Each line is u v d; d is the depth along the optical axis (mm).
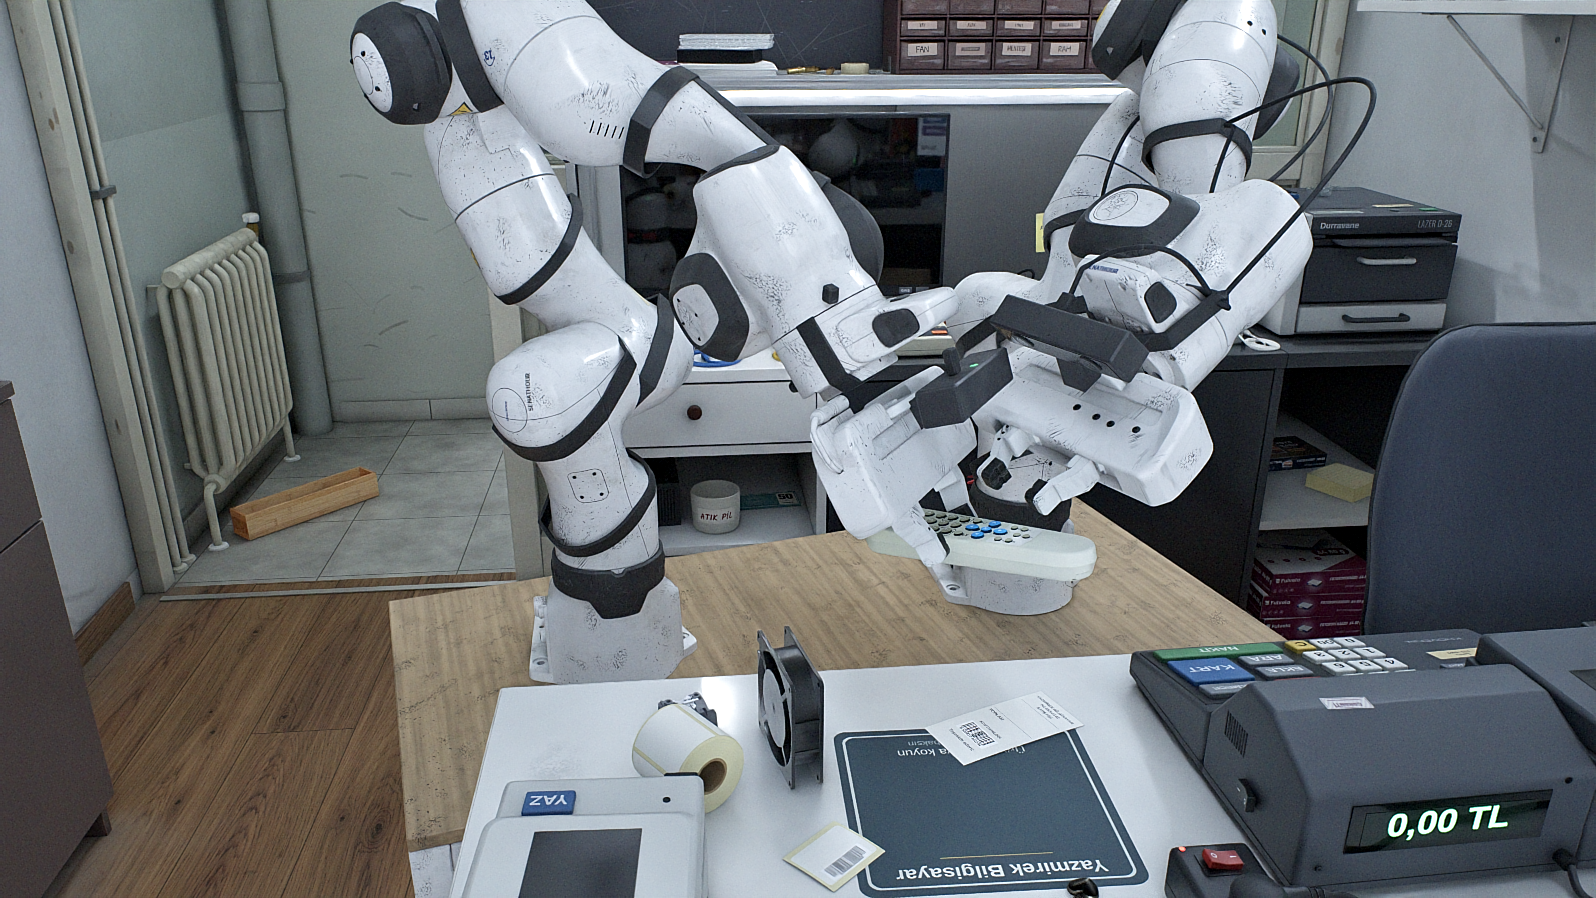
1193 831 838
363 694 2337
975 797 873
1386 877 770
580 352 1094
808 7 2294
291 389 3681
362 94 3494
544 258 1113
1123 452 798
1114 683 1020
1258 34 1063
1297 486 2340
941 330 2055
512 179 1108
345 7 3402
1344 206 2171
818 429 763
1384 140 2412
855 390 1999
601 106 930
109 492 2590
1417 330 2168
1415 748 766
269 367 3230
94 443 2533
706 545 2084
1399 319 2111
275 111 3383
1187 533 2170
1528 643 863
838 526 2091
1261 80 1057
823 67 2329
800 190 810
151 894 1813
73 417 2450
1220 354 864
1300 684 810
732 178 806
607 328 1145
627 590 1203
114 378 2542
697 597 1434
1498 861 778
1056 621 1379
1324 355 2060
